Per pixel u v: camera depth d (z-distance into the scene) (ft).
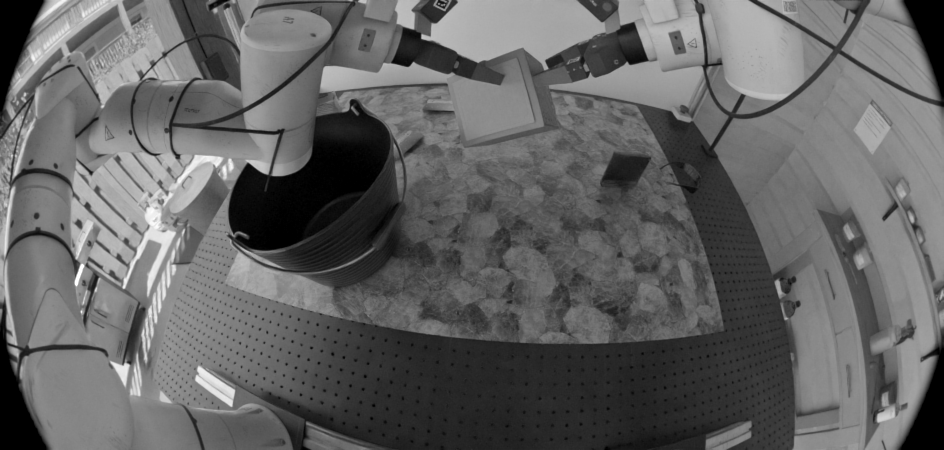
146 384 2.596
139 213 5.036
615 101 2.982
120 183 3.992
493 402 1.261
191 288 1.579
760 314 1.341
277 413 1.025
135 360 2.838
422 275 1.710
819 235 1.802
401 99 2.997
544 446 1.096
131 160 4.387
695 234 1.820
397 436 1.140
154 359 3.081
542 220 1.937
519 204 2.025
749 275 1.554
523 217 1.956
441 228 1.916
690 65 0.764
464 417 1.214
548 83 1.147
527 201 2.040
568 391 1.271
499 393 1.289
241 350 1.342
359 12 0.821
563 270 1.705
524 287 1.649
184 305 1.475
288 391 1.230
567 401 1.237
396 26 0.971
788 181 3.160
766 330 1.252
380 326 1.517
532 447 1.098
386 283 1.679
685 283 1.585
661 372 1.261
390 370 1.364
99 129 0.320
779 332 1.206
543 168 2.245
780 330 1.213
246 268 1.722
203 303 1.520
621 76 2.753
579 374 1.322
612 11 0.768
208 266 1.720
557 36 2.504
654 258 1.720
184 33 1.479
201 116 0.634
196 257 1.769
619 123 2.683
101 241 3.214
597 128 2.606
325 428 1.117
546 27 2.435
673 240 1.798
